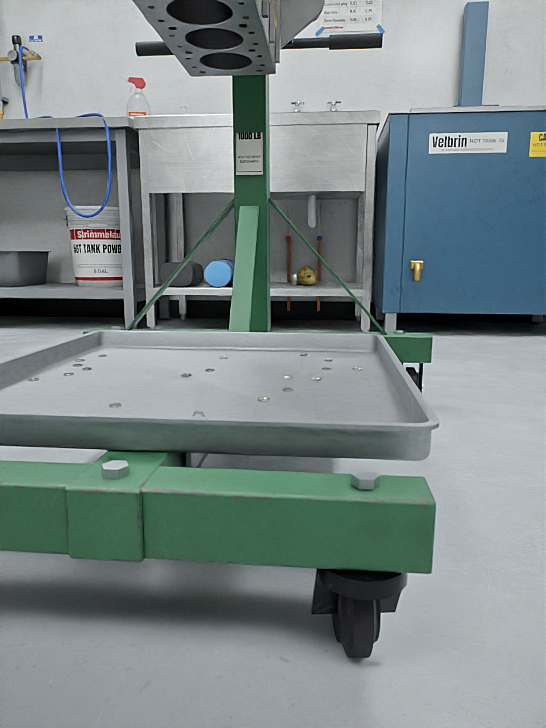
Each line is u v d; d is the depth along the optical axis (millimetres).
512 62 2639
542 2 2579
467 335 2394
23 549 440
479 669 460
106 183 2937
